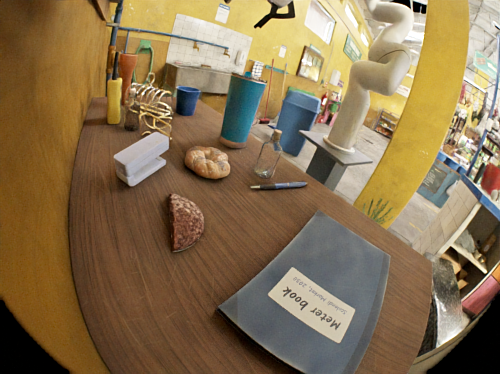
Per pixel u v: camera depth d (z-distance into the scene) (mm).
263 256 192
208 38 2208
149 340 68
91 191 189
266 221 251
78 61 234
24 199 52
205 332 93
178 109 552
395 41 407
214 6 2003
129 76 474
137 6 1420
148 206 212
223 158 336
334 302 124
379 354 53
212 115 636
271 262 169
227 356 73
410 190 943
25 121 66
